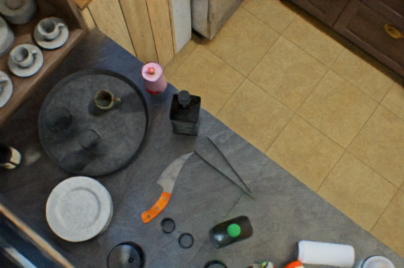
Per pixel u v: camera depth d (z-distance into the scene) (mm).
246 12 2471
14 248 968
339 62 2402
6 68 1411
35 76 1405
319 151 2280
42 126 1376
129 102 1404
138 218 1320
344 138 2298
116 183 1345
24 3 1398
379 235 2179
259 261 1288
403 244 2169
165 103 1409
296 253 1290
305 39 2434
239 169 1359
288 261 1294
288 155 2273
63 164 1350
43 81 1447
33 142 1373
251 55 2407
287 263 1292
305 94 2355
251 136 2296
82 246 1298
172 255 1294
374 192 2231
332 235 1313
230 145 1377
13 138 1376
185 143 1377
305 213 1328
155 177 1350
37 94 1412
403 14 1928
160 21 1933
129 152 1364
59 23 1394
